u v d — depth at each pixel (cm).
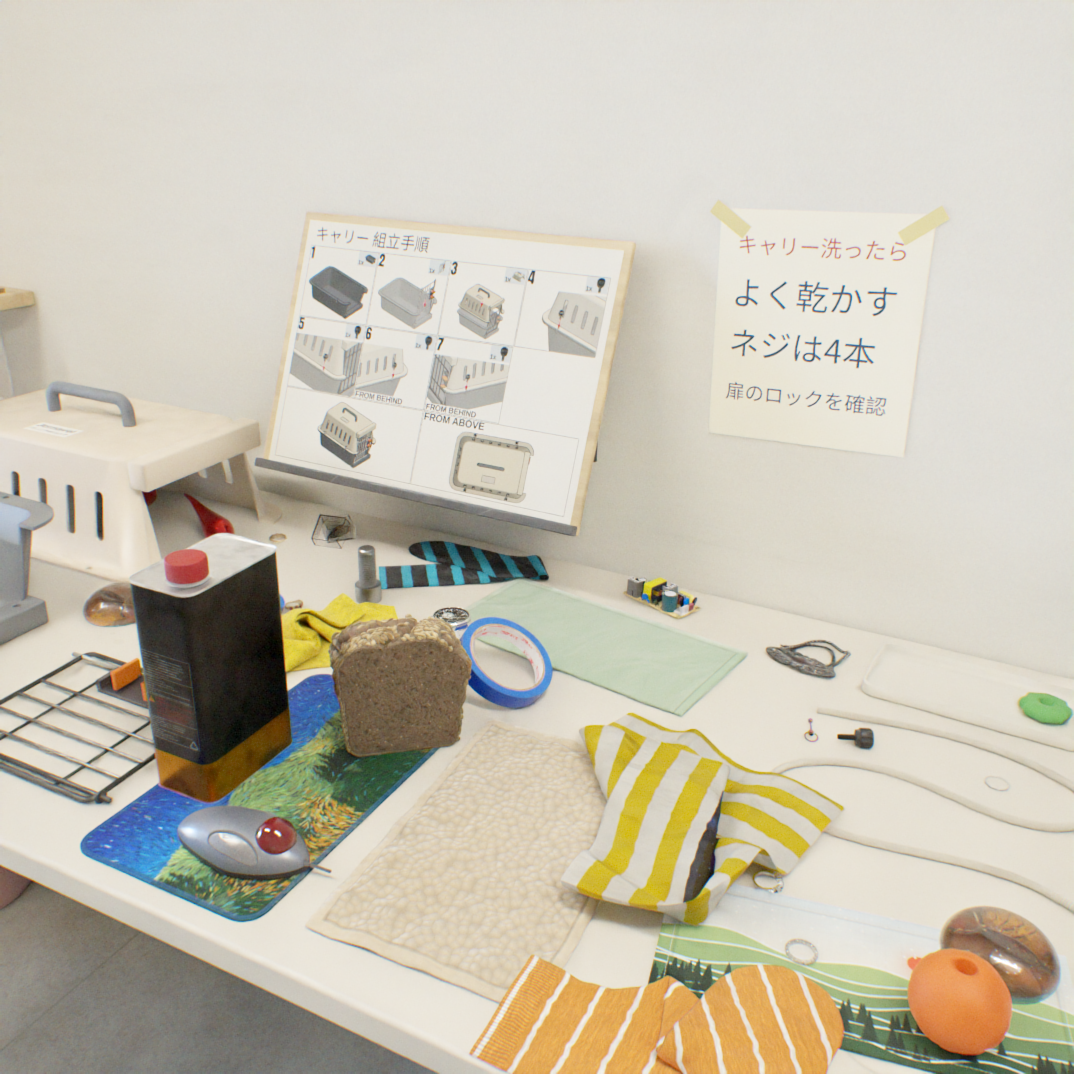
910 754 96.2
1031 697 102.3
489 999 69.7
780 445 115.3
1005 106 94.9
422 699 92.6
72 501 147.5
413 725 93.5
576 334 115.3
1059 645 109.2
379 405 125.8
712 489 120.9
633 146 111.3
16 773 89.9
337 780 90.3
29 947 178.4
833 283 106.7
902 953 73.8
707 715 101.2
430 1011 68.7
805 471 115.0
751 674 108.4
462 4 114.5
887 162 100.7
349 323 127.8
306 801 87.6
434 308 122.9
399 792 89.3
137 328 154.0
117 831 83.9
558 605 120.5
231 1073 156.8
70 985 171.2
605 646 112.0
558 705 102.2
